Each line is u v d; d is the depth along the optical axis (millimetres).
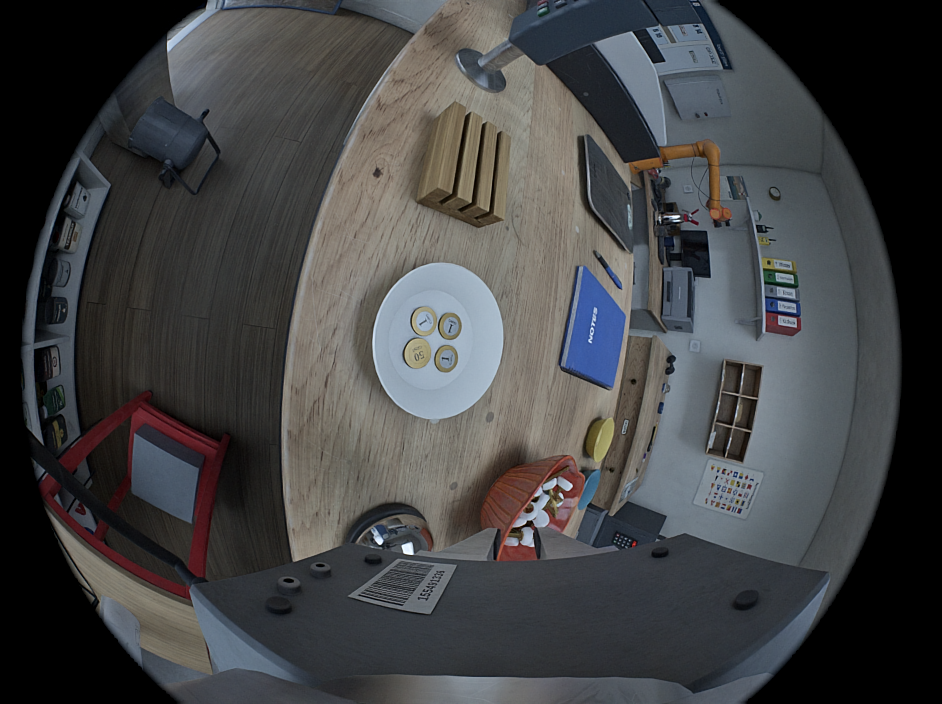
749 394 1103
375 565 69
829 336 524
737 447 1120
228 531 738
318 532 176
